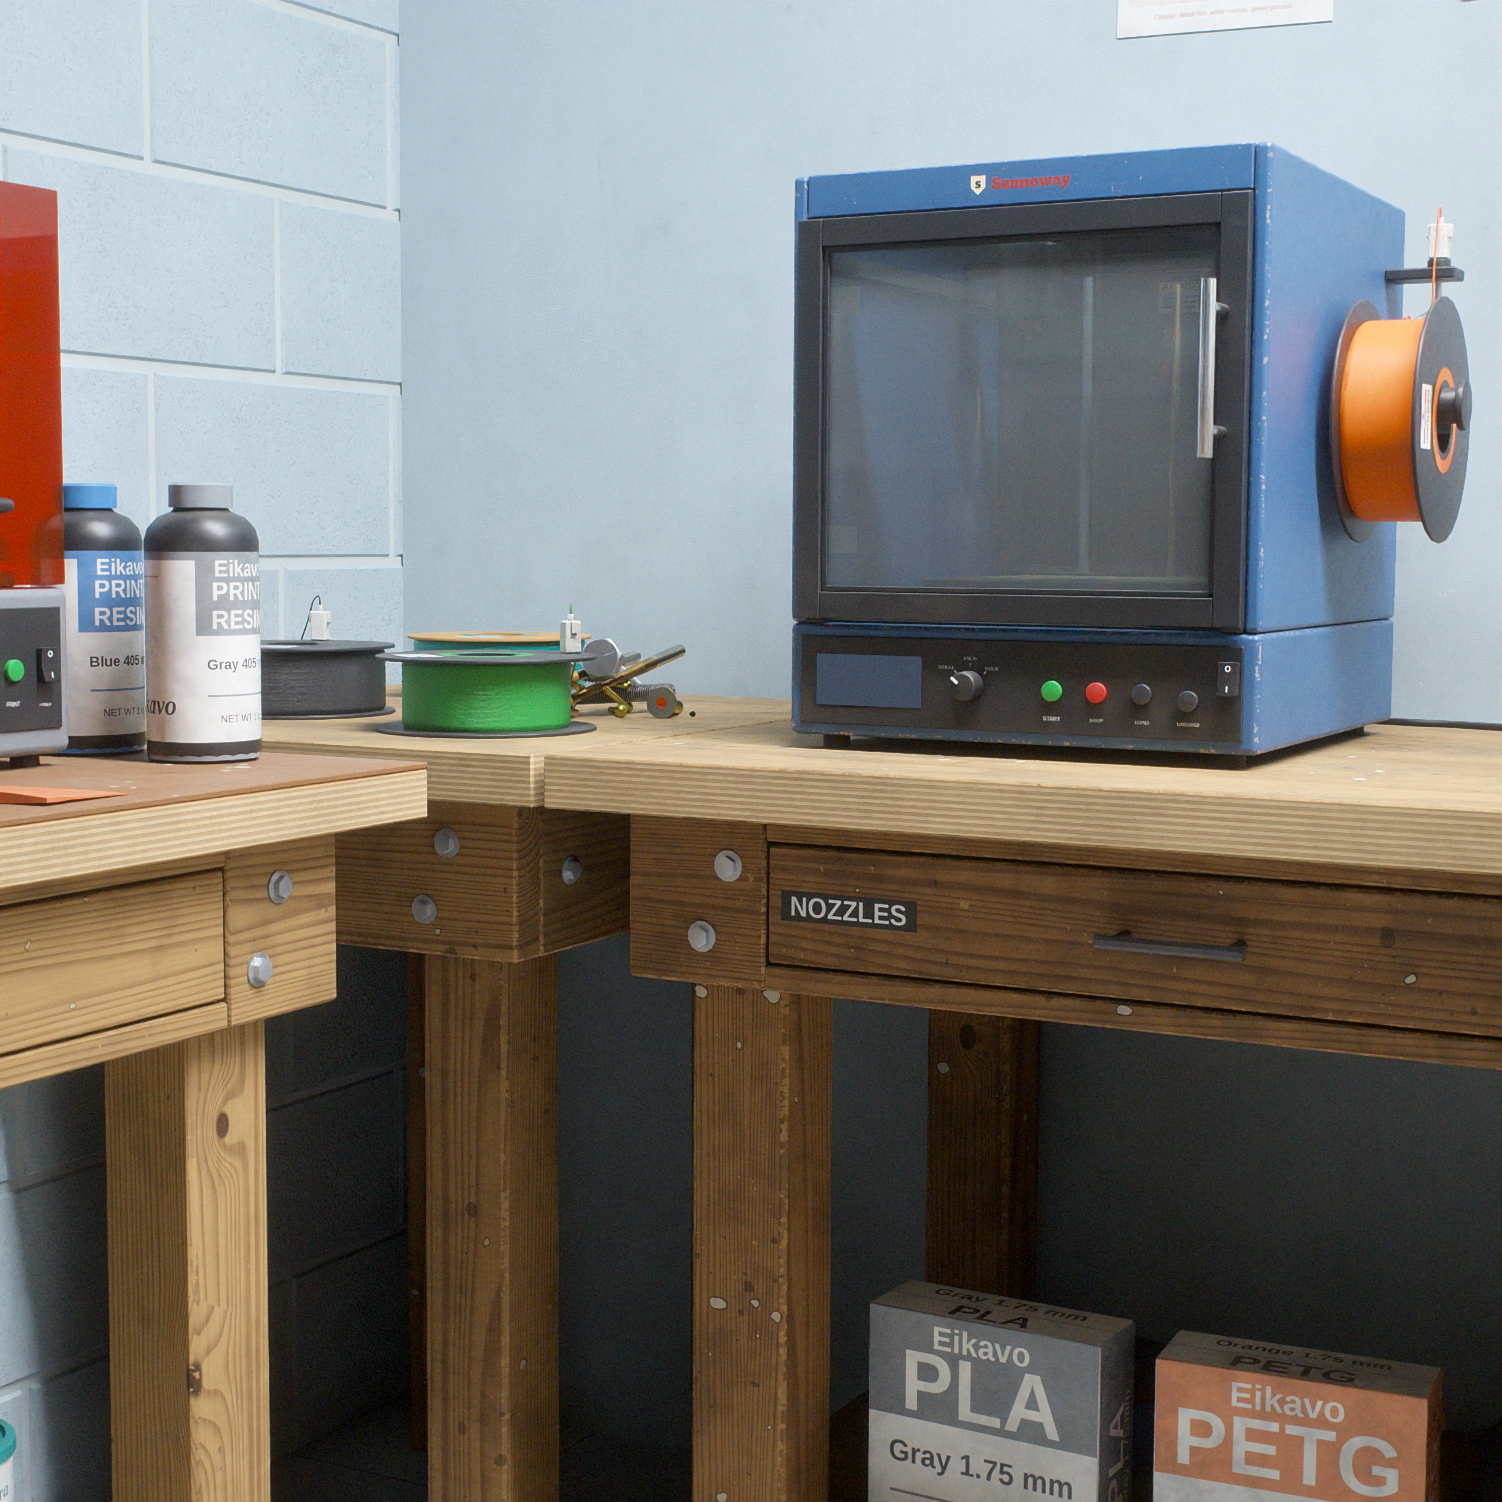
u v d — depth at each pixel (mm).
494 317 2755
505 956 2008
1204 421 1737
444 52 2761
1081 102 2396
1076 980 1761
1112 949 1707
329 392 2708
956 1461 1981
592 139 2674
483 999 2069
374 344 2776
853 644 1948
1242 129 2319
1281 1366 1862
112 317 2401
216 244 2531
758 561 2611
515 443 2753
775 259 2574
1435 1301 2312
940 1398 1985
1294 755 1940
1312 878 1670
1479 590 2243
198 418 2519
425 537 2825
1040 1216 2507
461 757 1953
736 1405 1975
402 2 2784
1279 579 1824
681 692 2671
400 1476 2669
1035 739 1881
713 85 2595
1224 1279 2414
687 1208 2717
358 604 2772
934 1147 2397
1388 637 2135
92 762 1829
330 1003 2760
